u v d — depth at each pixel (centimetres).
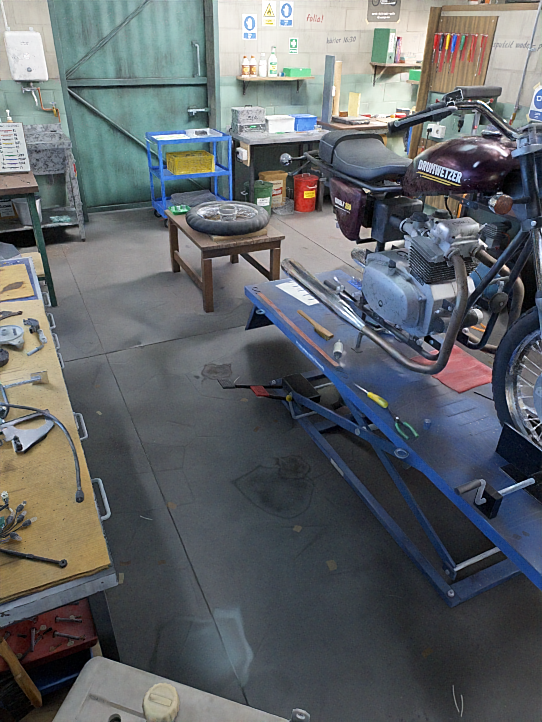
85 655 155.7
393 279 200.2
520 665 174.0
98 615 127.5
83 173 551.8
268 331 360.6
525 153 143.9
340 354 232.2
